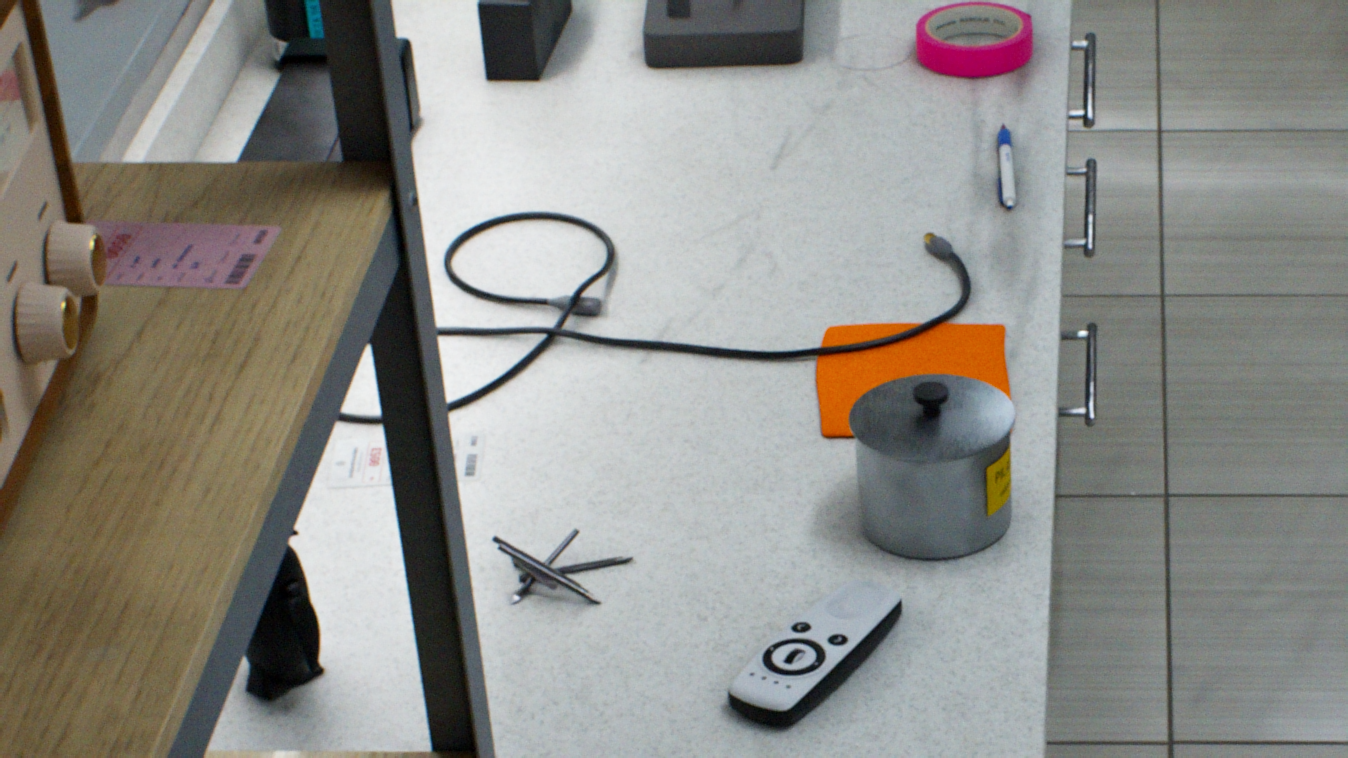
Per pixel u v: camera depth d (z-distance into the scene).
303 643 1.856
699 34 2.587
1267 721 3.180
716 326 2.248
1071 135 4.275
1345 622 3.320
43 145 1.346
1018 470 2.082
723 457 2.103
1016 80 2.572
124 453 1.321
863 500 2.003
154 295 1.434
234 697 1.890
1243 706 3.201
